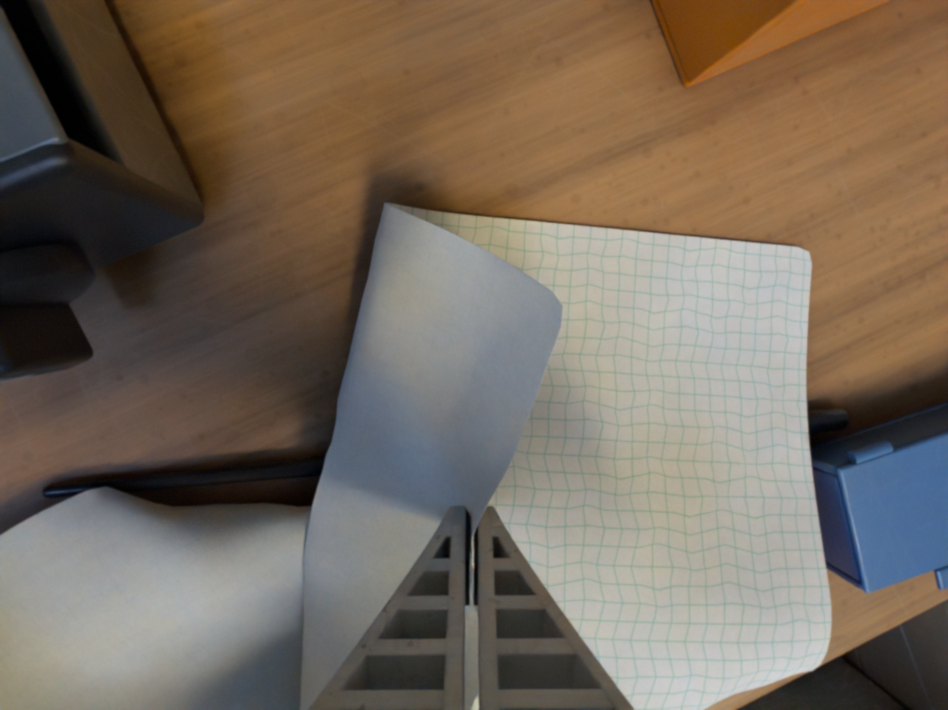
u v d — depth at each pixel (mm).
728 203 201
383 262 162
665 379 195
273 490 190
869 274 209
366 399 171
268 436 189
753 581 185
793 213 204
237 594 174
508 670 123
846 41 201
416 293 155
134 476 183
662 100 196
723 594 183
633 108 195
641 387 194
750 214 202
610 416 191
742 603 182
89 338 181
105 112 124
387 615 129
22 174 98
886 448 189
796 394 202
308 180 184
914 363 213
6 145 97
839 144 204
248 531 173
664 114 196
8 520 182
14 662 172
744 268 201
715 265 200
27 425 180
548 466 186
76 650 175
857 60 202
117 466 184
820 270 207
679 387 196
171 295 182
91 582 172
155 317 182
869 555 191
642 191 197
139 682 181
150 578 170
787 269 203
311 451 191
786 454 197
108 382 182
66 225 123
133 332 182
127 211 130
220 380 186
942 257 212
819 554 190
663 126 196
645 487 188
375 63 184
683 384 196
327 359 189
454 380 156
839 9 173
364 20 183
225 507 181
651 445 191
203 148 180
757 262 202
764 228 203
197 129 180
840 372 210
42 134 98
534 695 113
